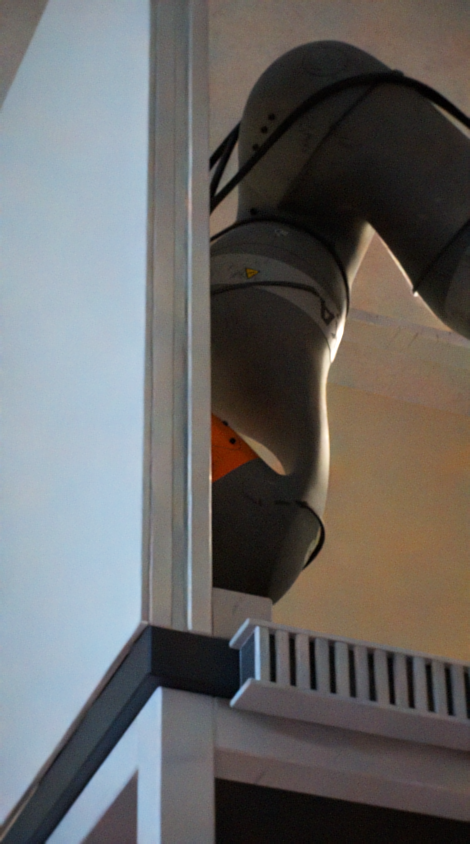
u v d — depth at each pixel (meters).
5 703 1.634
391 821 1.501
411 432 4.369
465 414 4.445
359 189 1.913
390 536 4.205
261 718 1.370
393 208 1.903
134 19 1.704
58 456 1.640
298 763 1.364
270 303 1.825
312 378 1.817
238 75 3.712
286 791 1.466
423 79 3.723
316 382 1.821
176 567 1.408
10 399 1.831
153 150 1.588
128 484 1.450
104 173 1.690
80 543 1.531
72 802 1.475
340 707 1.354
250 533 1.717
